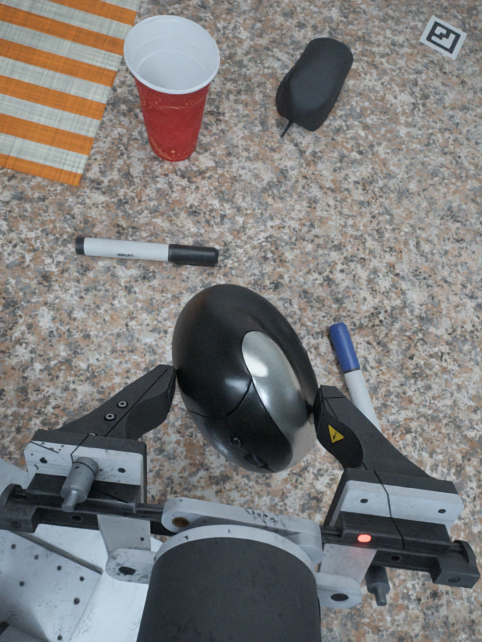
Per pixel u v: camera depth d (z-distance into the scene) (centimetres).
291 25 53.2
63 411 37.1
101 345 39.1
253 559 12.5
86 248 39.8
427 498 15.5
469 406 43.0
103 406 19.1
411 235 47.5
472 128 53.1
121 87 47.0
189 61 39.6
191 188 45.0
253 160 47.1
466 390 43.4
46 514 15.8
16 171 42.5
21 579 58.5
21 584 58.9
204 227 44.0
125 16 49.5
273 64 51.1
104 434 17.6
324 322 43.1
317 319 43.1
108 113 45.9
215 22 51.5
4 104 44.1
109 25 48.8
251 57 50.9
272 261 44.1
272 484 38.1
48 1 48.4
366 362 42.6
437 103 53.4
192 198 44.7
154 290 41.3
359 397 39.8
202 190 45.1
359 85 52.3
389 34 55.3
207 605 11.4
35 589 58.4
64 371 38.0
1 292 39.1
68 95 45.5
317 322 43.0
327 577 14.4
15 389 37.0
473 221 49.3
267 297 42.9
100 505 15.6
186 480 37.1
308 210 46.4
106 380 38.4
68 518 15.9
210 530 13.3
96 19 48.8
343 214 46.9
